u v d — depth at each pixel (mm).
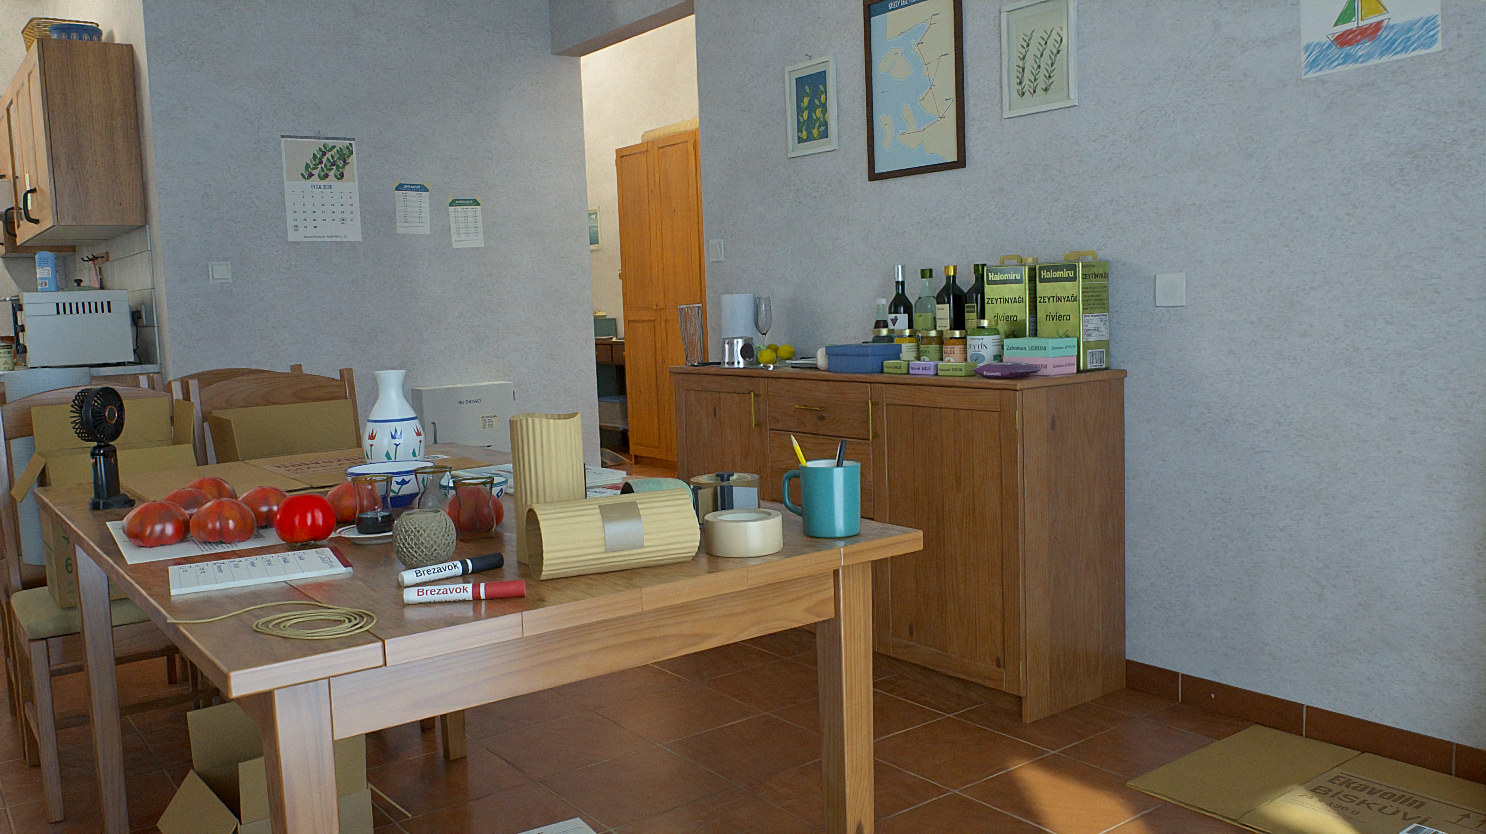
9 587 2827
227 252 4642
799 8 4006
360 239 4944
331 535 1749
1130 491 3123
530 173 5386
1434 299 2471
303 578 1473
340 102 4866
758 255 4312
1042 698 2968
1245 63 2757
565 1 5264
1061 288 3055
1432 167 2450
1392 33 2487
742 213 4365
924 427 3119
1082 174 3153
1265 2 2704
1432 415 2495
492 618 1252
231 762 2369
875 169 3776
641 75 8332
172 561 1606
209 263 4596
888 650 3300
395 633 1206
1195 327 2926
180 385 3076
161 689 3476
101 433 2073
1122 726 2895
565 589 1365
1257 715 2874
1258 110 2743
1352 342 2618
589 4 5102
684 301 7180
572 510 1414
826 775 1673
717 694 3253
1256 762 2619
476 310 5271
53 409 2744
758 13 4184
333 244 4884
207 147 4576
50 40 4457
